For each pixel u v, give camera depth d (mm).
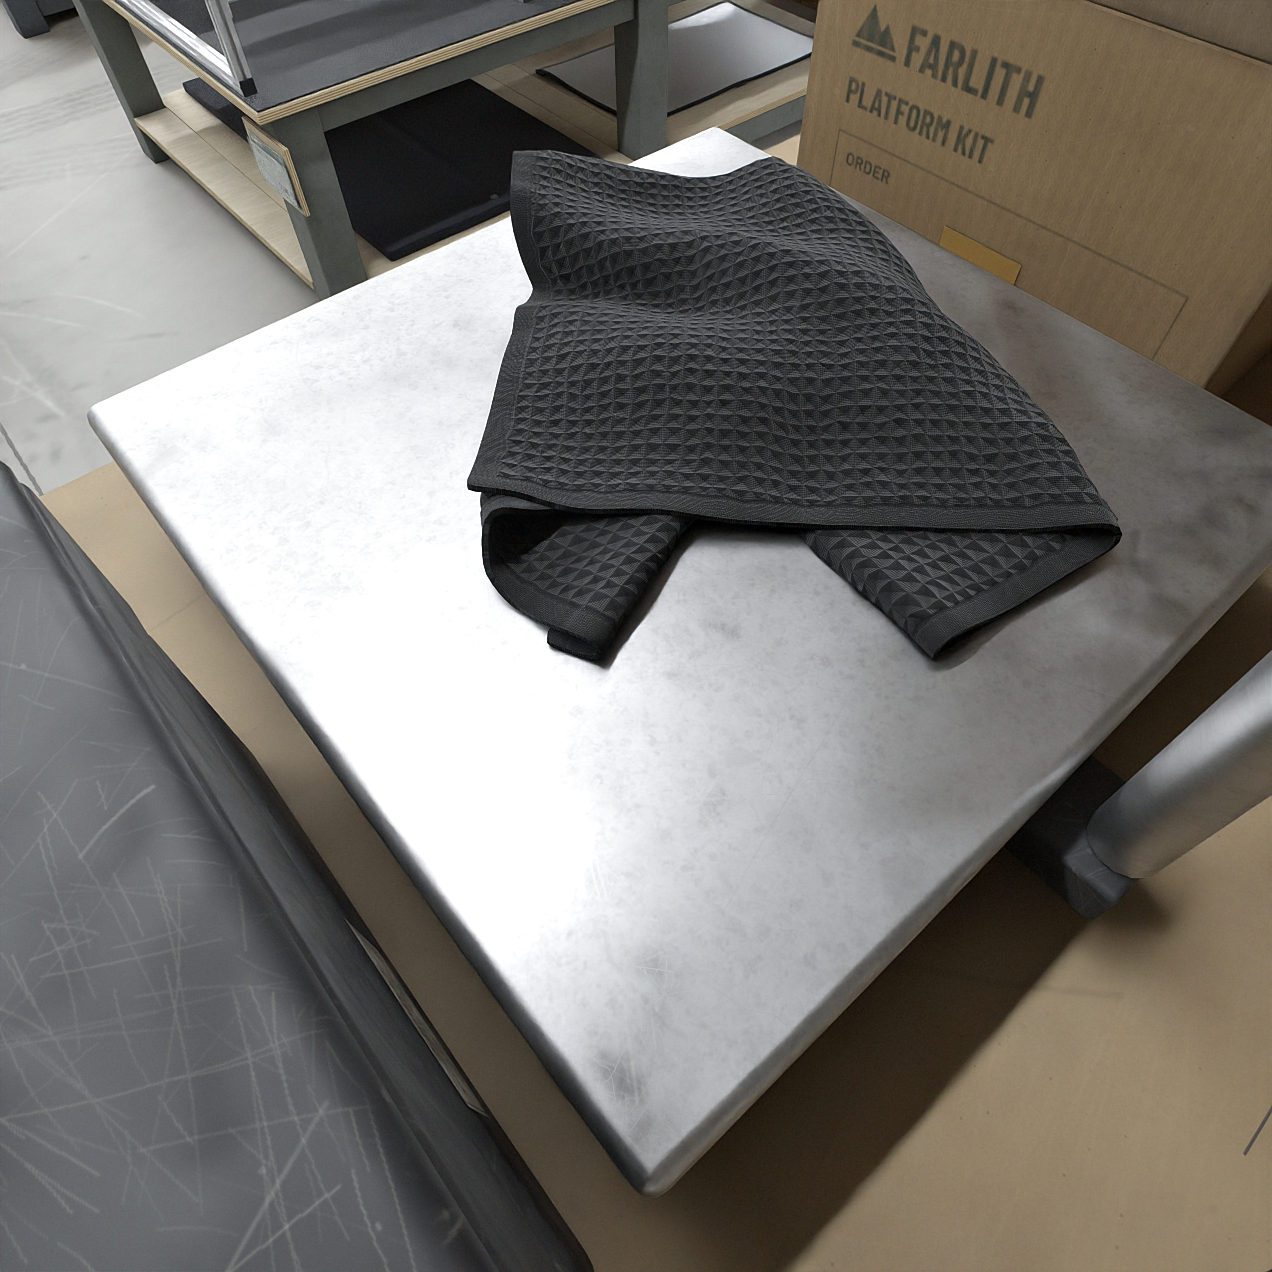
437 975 288
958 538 293
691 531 305
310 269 1781
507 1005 219
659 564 287
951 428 308
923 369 317
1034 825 274
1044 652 275
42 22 2850
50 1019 127
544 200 372
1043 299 431
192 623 370
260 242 2131
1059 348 361
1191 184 352
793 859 237
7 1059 124
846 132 463
